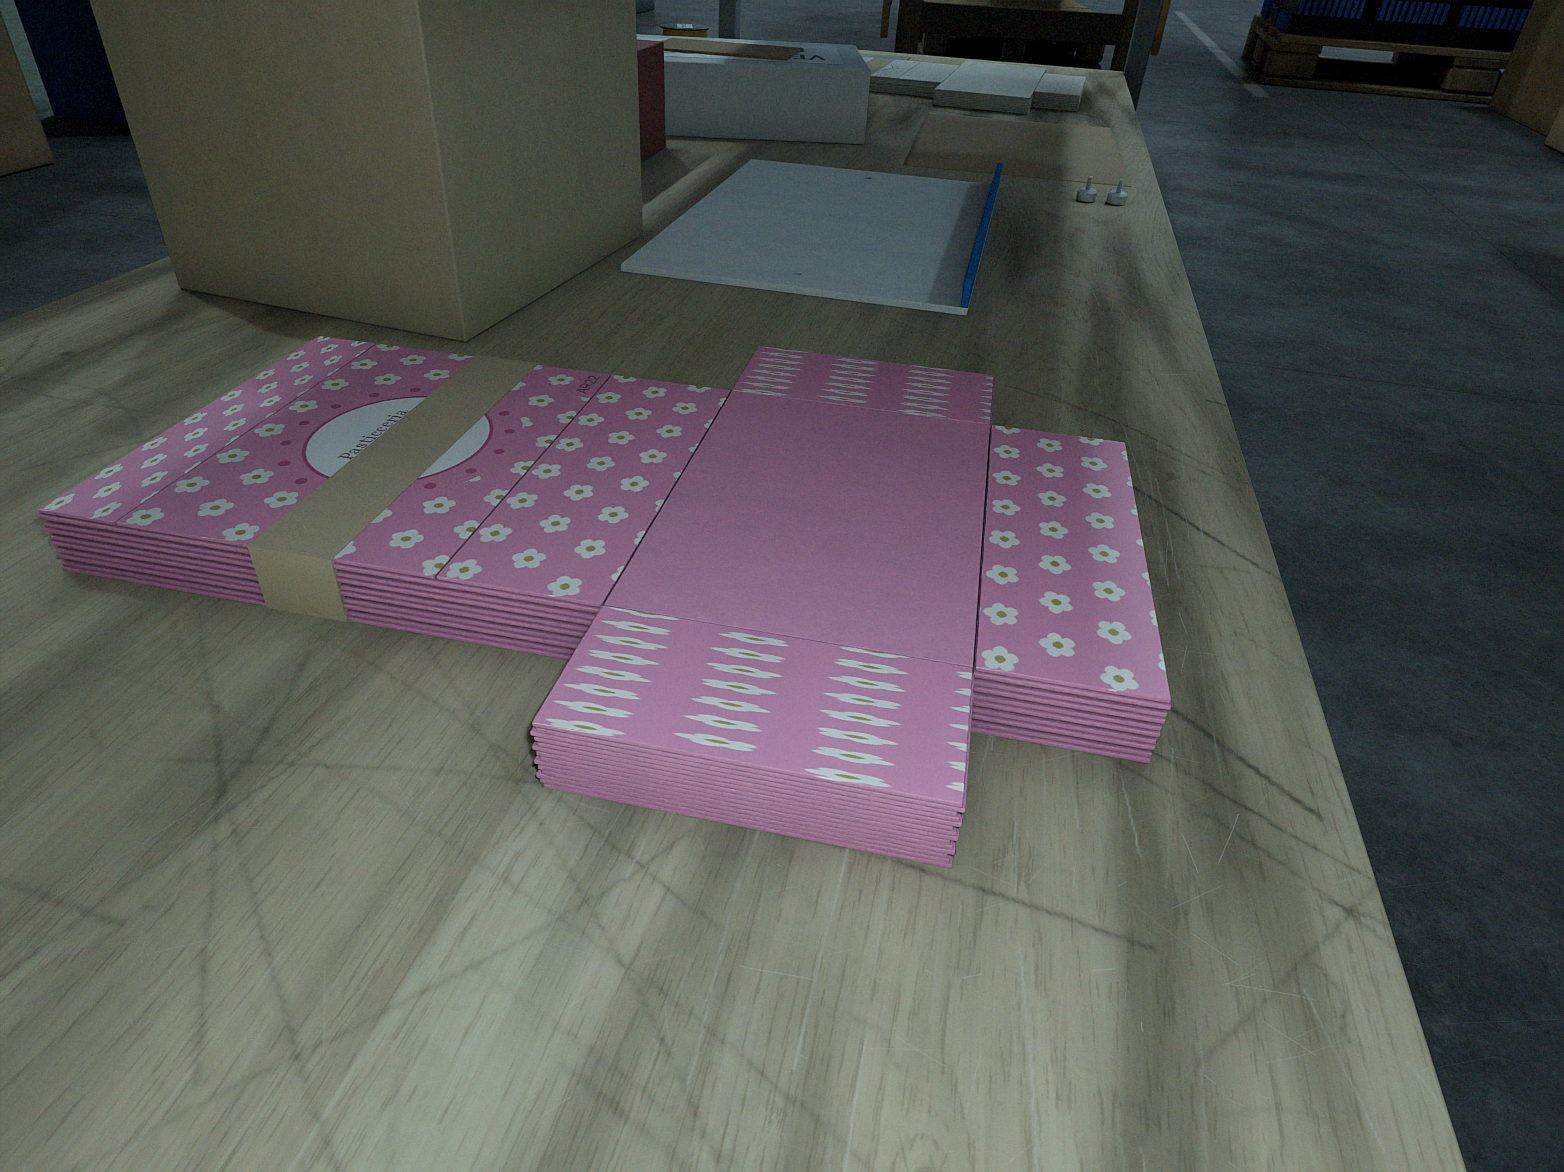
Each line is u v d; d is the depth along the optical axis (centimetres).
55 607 43.8
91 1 65.1
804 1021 29.4
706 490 48.2
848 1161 26.2
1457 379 120.4
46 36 194.9
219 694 39.7
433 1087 27.3
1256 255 160.1
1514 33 300.2
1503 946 53.8
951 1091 27.8
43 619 43.1
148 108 68.3
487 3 64.1
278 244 71.0
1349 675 72.4
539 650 42.5
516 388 56.8
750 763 33.4
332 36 60.8
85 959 30.0
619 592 41.0
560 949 31.0
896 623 40.1
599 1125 26.6
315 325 71.8
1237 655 44.7
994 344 74.6
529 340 71.3
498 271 72.1
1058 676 37.8
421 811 35.2
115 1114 26.3
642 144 116.5
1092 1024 29.7
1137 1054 29.0
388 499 46.1
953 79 166.3
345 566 42.1
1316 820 36.8
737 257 87.4
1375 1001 30.7
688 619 39.8
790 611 40.4
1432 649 75.4
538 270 77.2
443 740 38.2
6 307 118.7
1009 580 43.0
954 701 36.4
